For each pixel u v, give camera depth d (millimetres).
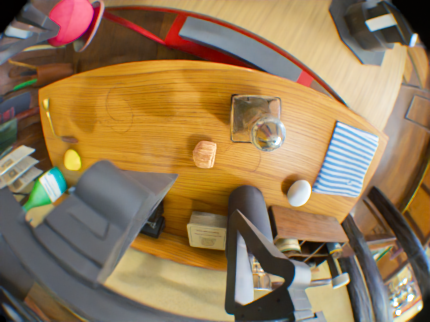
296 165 254
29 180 379
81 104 240
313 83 810
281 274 56
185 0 166
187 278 333
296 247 229
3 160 247
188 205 343
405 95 443
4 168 217
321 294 279
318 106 192
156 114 241
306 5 127
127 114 246
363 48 128
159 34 765
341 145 209
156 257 370
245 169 274
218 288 319
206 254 376
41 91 216
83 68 900
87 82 212
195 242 352
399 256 778
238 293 71
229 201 278
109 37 750
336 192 251
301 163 250
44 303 74
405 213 944
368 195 1164
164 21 701
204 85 208
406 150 732
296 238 238
